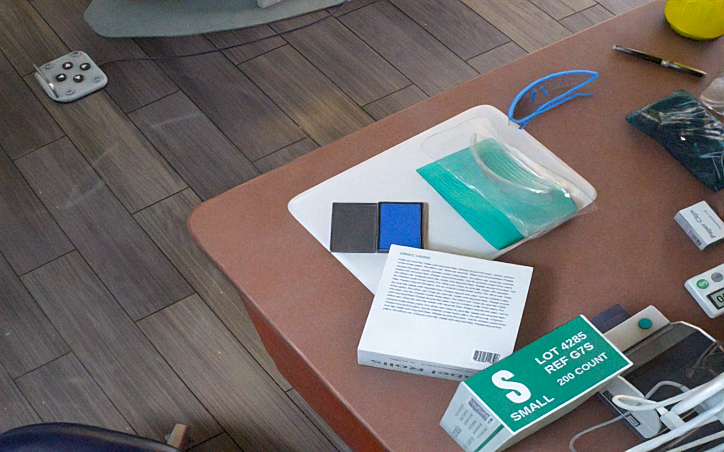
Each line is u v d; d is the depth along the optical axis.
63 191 2.109
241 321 1.939
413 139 1.162
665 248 1.079
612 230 1.093
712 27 1.194
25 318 1.945
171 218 2.067
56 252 2.027
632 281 1.058
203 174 2.125
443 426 0.964
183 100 2.235
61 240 2.043
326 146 1.159
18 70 2.302
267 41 2.327
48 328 1.933
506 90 1.200
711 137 1.119
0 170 2.143
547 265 1.070
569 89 1.201
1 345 1.912
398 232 1.084
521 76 1.212
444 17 2.362
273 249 1.087
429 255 0.997
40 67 2.269
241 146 2.162
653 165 1.139
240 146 2.162
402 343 0.947
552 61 1.226
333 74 2.267
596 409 0.979
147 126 2.197
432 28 2.342
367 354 0.958
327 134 2.176
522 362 0.757
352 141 1.162
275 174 1.139
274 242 1.091
